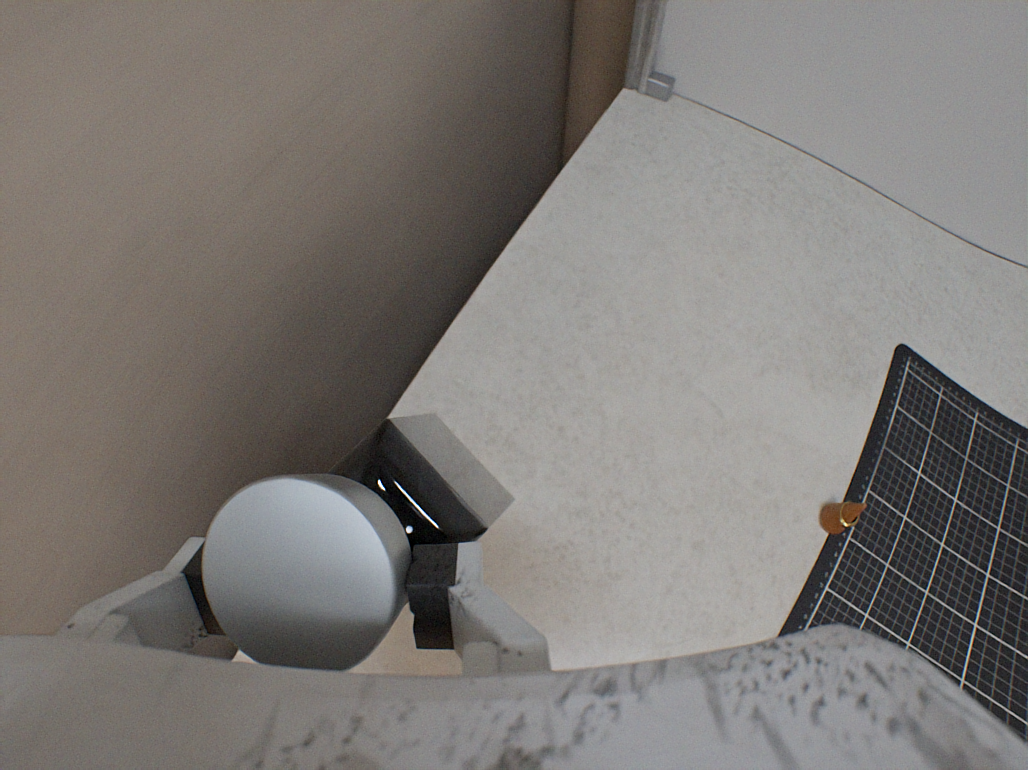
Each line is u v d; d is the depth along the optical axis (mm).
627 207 543
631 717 57
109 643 66
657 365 464
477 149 720
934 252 521
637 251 518
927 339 469
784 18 459
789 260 512
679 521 406
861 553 380
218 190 351
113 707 55
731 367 462
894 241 527
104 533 363
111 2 212
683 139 591
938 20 389
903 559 374
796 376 456
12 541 281
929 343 467
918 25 398
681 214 538
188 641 98
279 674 65
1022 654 336
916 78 430
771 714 53
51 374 273
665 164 571
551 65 811
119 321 314
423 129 571
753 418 440
